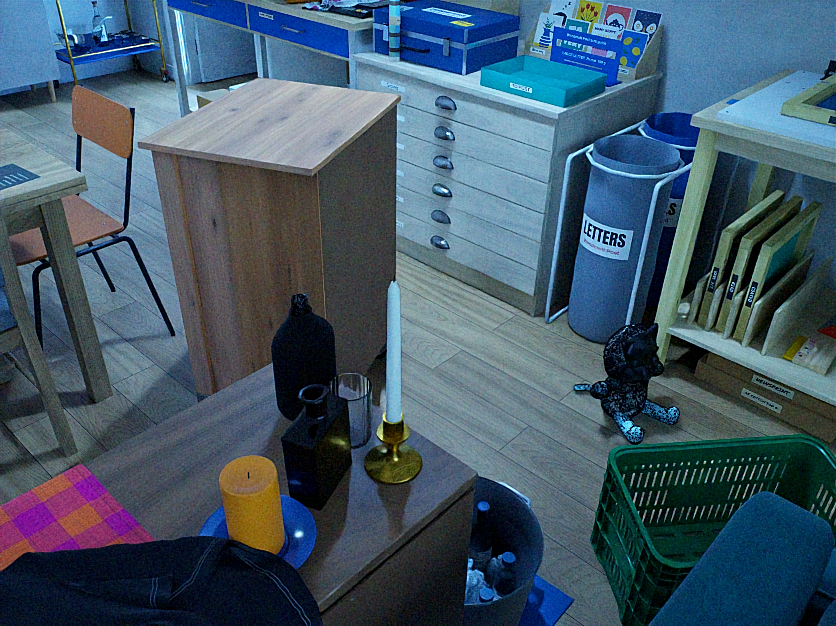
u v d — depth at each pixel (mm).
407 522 992
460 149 2722
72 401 2362
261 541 902
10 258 1823
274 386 1223
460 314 2837
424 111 2772
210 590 888
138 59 5372
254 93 2102
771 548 1021
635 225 2414
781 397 2357
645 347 2181
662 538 1946
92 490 1021
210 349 2133
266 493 867
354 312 2107
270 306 1973
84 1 5039
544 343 2692
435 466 1080
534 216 2610
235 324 2049
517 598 1548
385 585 988
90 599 871
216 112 1959
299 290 1912
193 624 831
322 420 958
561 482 2123
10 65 4457
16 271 1851
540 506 2046
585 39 2648
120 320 2747
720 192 2852
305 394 958
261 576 892
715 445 1837
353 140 1853
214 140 1789
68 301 2147
